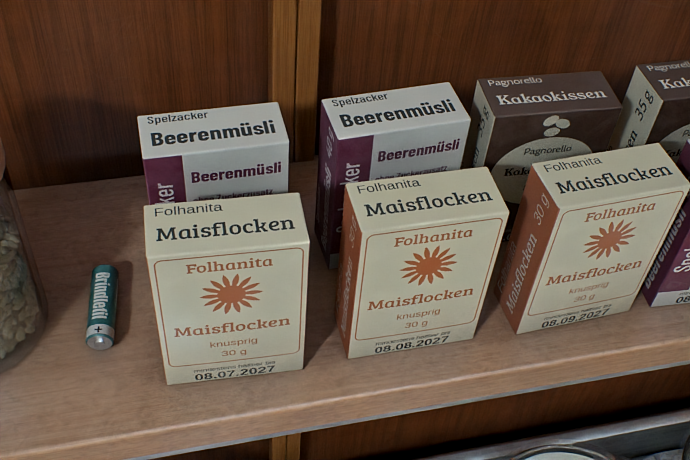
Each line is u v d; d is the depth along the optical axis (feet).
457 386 1.557
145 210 1.314
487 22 1.792
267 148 1.431
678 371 3.154
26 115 1.704
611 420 3.330
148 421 1.453
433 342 1.578
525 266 1.520
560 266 1.483
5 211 1.470
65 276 1.647
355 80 1.825
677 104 1.578
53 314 1.587
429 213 1.342
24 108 1.691
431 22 1.760
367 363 1.554
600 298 1.598
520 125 1.531
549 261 1.464
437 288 1.454
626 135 1.696
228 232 1.293
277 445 2.783
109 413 1.459
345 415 1.543
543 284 1.511
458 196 1.370
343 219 1.429
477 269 1.443
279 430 1.529
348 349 1.535
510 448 2.915
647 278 1.672
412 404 1.568
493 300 1.665
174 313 1.356
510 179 1.628
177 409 1.471
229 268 1.300
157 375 1.514
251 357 1.479
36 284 1.492
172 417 1.461
